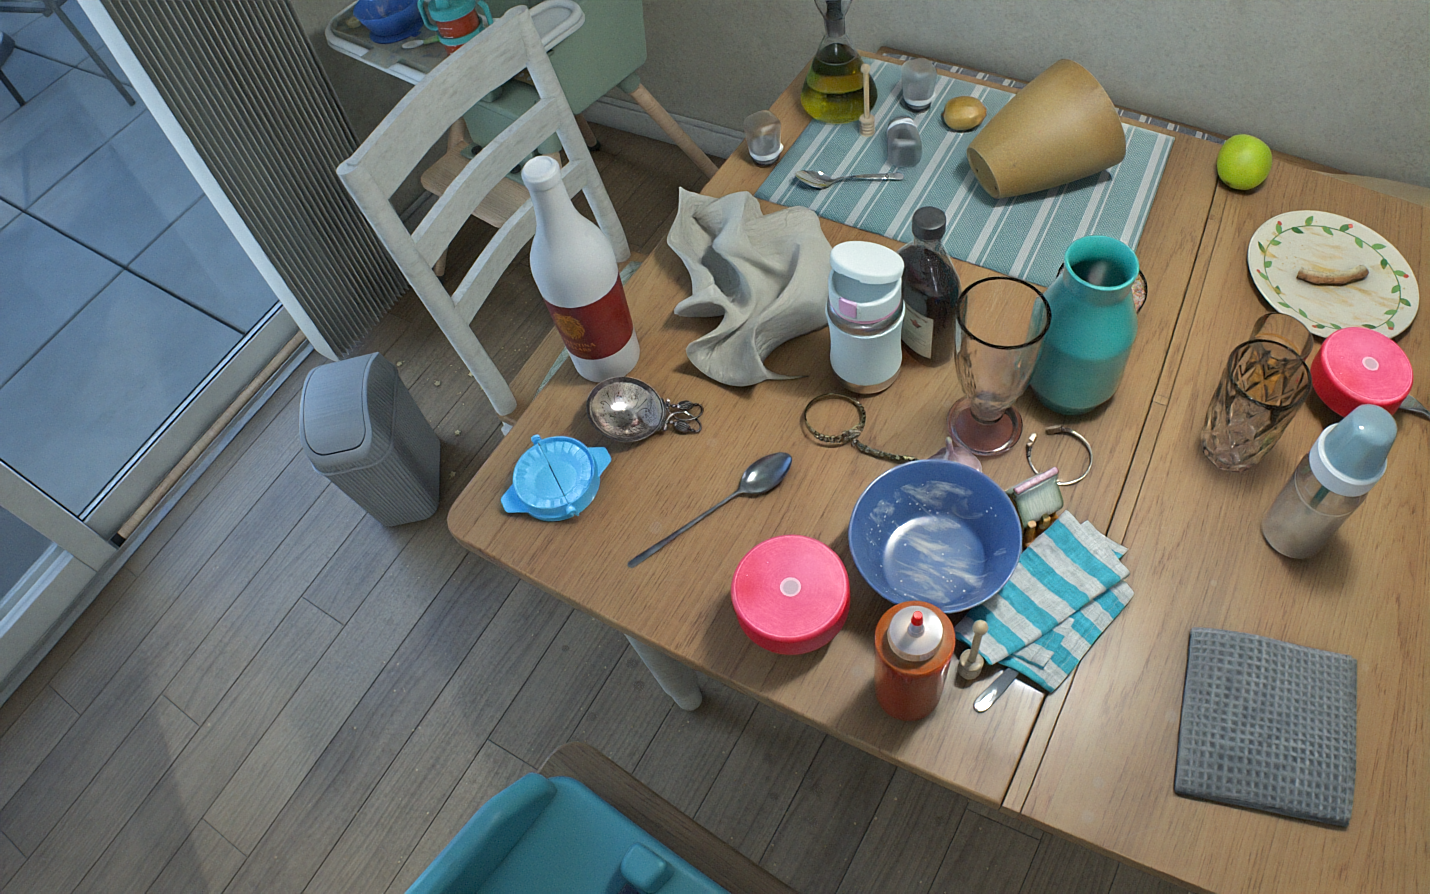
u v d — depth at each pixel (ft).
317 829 4.633
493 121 5.764
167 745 4.955
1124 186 3.727
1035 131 3.462
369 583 5.591
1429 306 3.230
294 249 5.964
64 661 5.322
